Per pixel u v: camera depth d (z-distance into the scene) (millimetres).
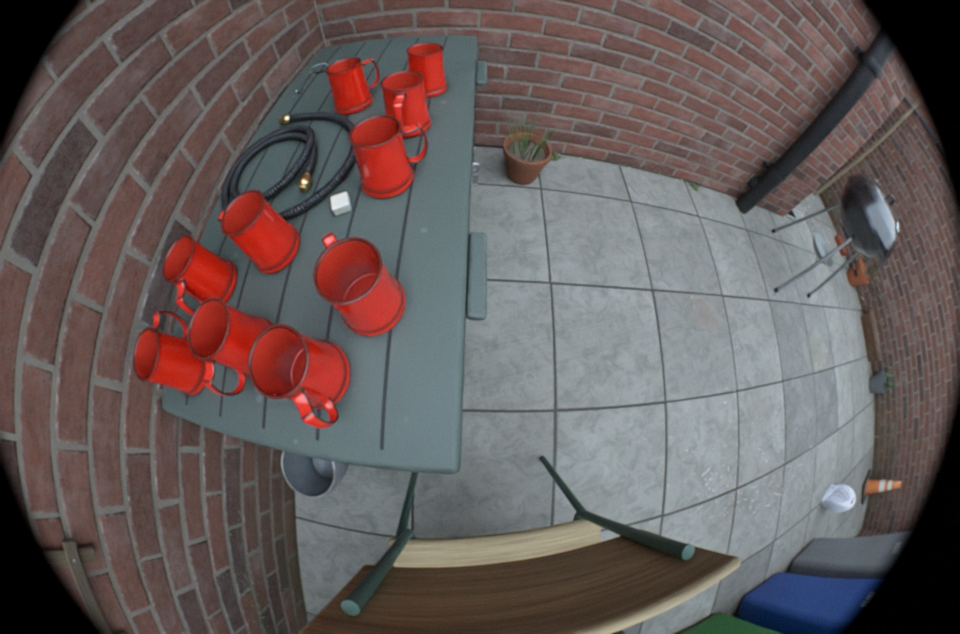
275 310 390
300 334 272
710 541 730
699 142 1076
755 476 817
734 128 920
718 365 999
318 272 298
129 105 185
